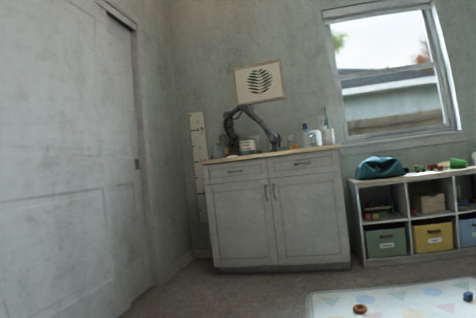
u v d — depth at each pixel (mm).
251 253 1864
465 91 1952
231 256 1898
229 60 2427
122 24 1892
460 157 1950
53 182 1164
